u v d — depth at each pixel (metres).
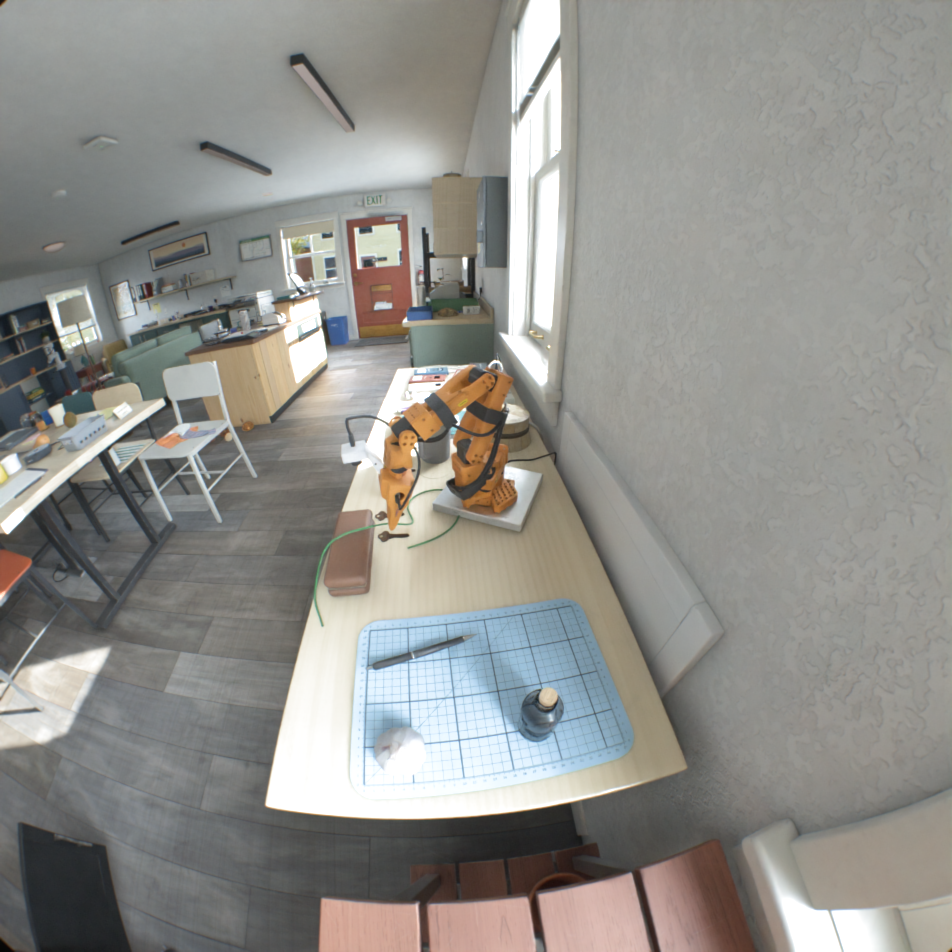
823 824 0.115
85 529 1.477
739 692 0.243
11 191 0.752
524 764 0.277
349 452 0.466
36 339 2.860
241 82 1.005
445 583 0.483
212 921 0.311
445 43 1.016
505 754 0.286
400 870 0.534
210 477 2.000
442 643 0.389
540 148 0.903
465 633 0.412
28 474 0.707
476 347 1.866
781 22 0.082
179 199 2.531
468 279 3.278
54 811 0.346
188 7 0.377
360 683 0.349
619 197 0.393
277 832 0.567
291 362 3.034
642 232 0.361
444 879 0.394
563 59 0.398
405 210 4.454
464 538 0.562
